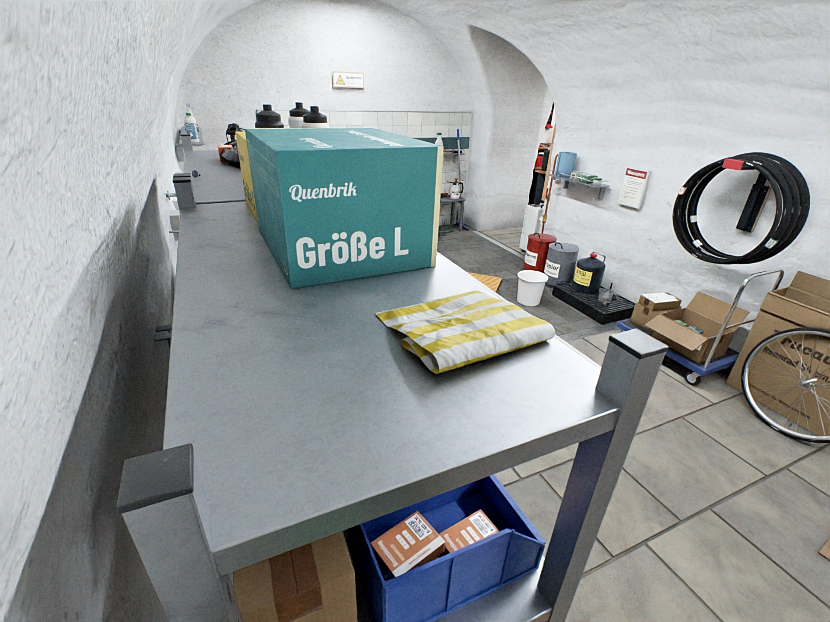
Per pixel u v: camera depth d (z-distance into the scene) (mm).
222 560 272
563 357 472
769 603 1728
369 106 5138
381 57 4952
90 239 517
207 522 270
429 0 4209
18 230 270
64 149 348
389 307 564
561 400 406
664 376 3100
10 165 232
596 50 3471
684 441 2522
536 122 5715
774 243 2620
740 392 2962
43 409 357
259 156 644
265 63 4514
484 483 699
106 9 345
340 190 572
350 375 430
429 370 442
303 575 431
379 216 614
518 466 2313
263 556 287
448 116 5567
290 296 583
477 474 349
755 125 2804
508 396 409
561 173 4195
